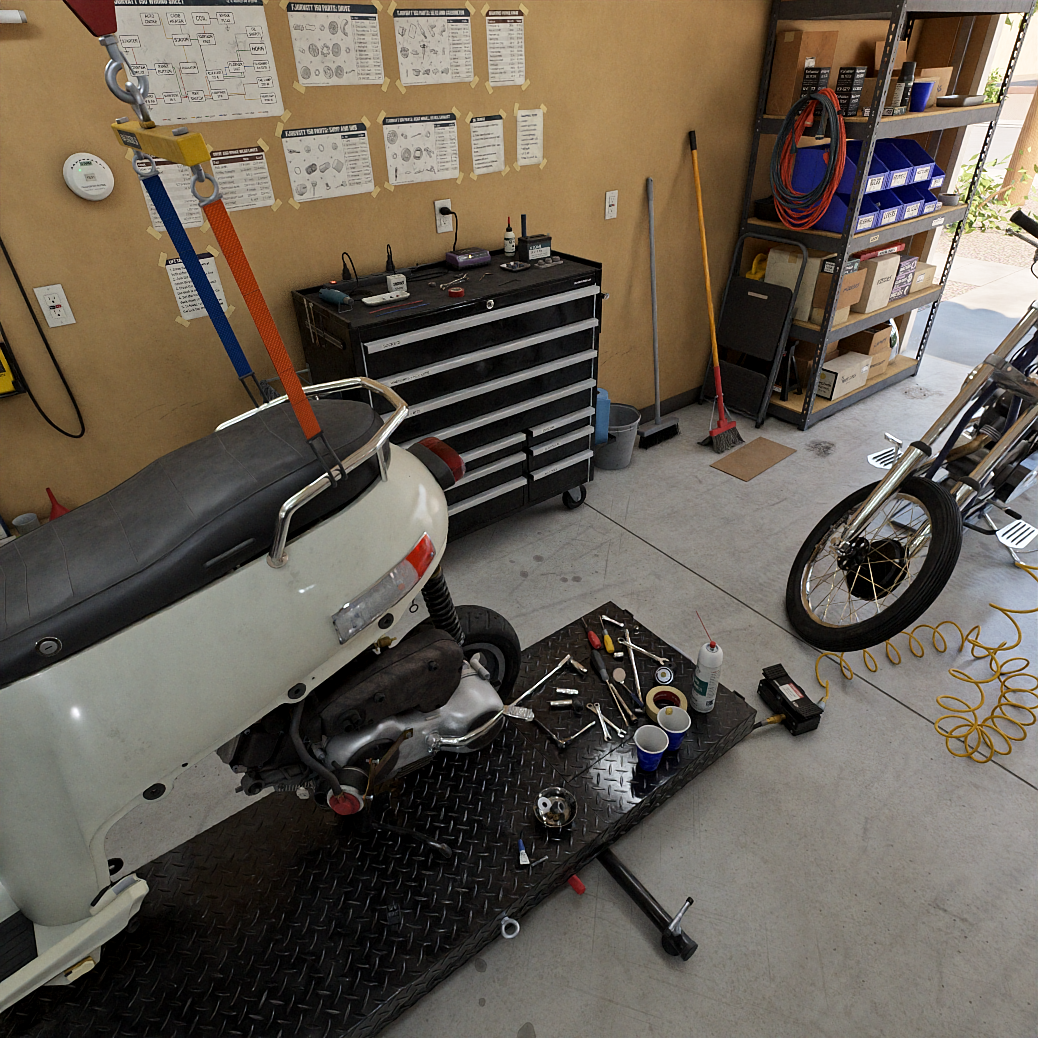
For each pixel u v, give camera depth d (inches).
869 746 80.45
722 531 117.41
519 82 99.68
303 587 44.63
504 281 95.55
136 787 43.15
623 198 120.98
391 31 86.39
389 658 55.61
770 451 139.91
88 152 73.55
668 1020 58.25
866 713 84.44
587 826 65.31
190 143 30.45
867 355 154.32
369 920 58.73
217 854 64.09
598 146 112.95
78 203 74.95
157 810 76.27
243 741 53.14
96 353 82.27
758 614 99.85
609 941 63.58
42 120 70.20
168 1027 52.60
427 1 87.40
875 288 140.73
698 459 138.45
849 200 132.22
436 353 89.23
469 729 61.30
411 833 63.70
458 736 60.05
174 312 85.45
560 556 112.90
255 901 60.36
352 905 59.82
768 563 109.71
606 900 66.68
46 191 72.86
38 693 39.04
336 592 45.67
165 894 61.11
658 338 143.13
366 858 63.33
